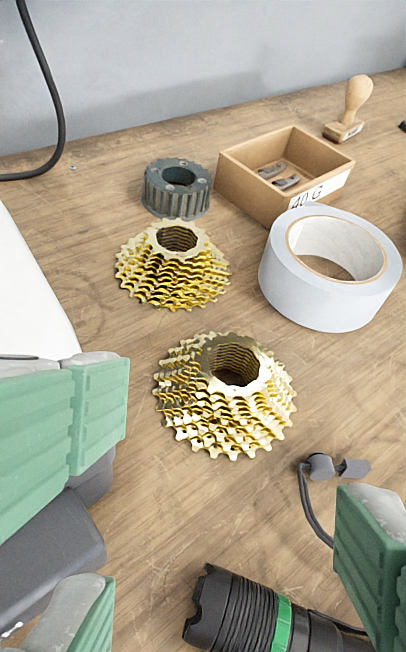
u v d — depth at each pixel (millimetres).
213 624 189
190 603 222
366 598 79
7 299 150
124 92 497
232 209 442
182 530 243
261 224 431
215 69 555
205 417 269
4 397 51
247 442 274
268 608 196
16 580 164
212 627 189
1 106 425
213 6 493
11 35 389
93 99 480
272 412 286
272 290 353
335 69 704
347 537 91
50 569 168
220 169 436
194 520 247
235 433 272
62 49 424
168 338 326
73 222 395
